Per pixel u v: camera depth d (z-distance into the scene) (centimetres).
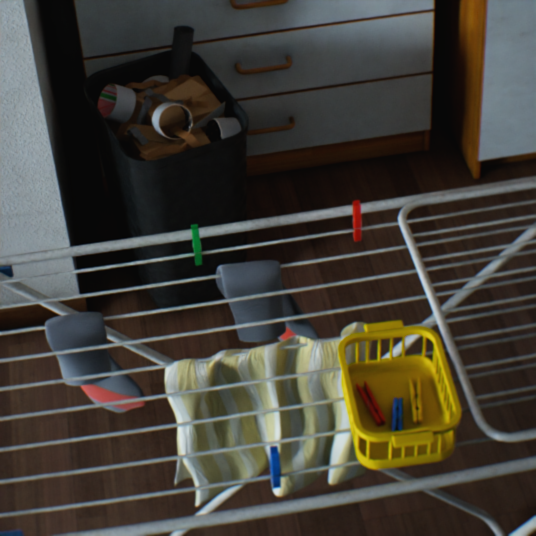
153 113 292.1
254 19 313.5
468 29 318.6
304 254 319.3
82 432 280.8
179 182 281.3
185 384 172.6
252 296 182.3
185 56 300.7
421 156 345.1
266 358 173.5
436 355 162.0
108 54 315.2
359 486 261.0
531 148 328.5
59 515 263.1
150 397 169.1
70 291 305.5
